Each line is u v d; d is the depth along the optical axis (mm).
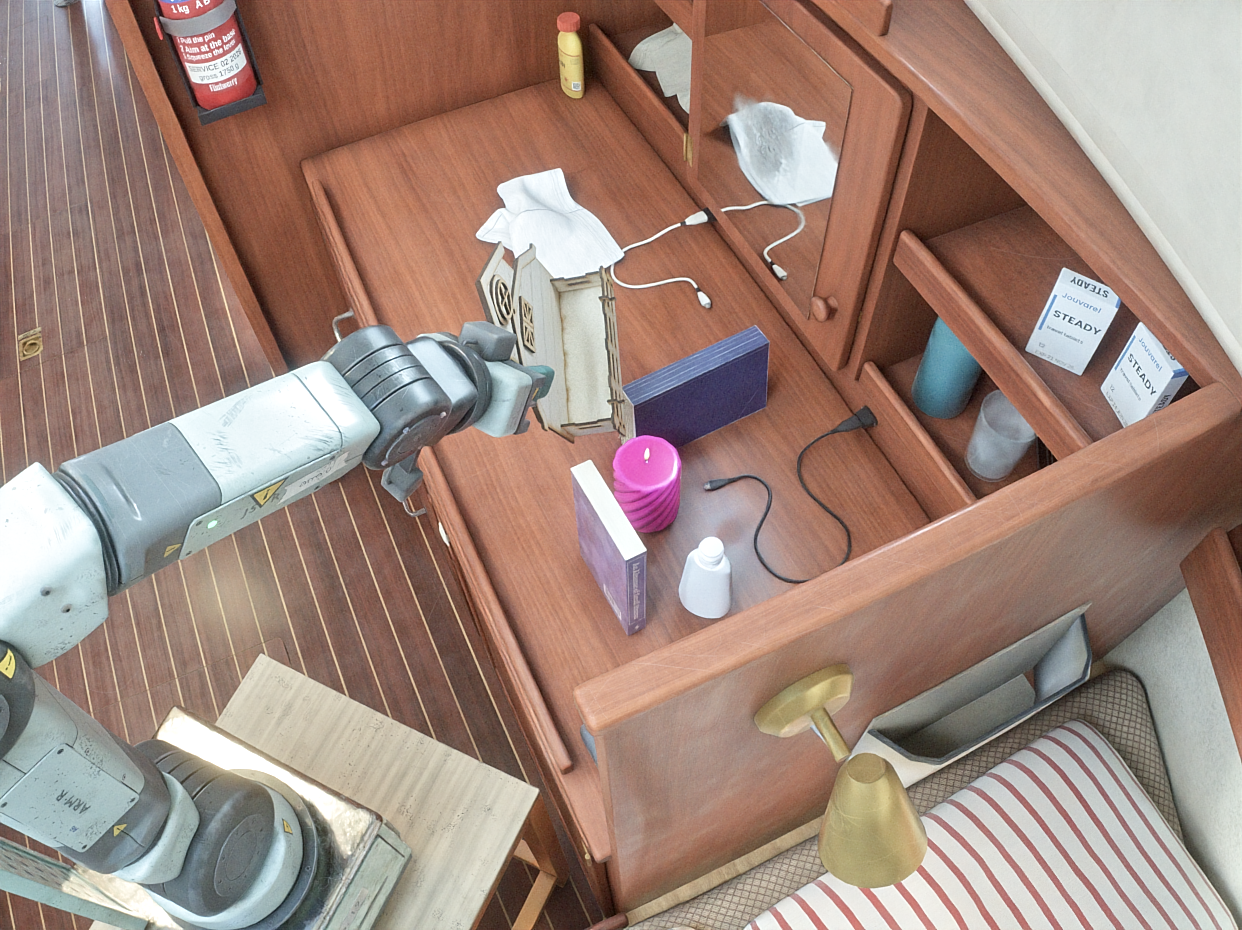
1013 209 987
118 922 773
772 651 511
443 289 1293
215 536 535
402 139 1471
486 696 1817
